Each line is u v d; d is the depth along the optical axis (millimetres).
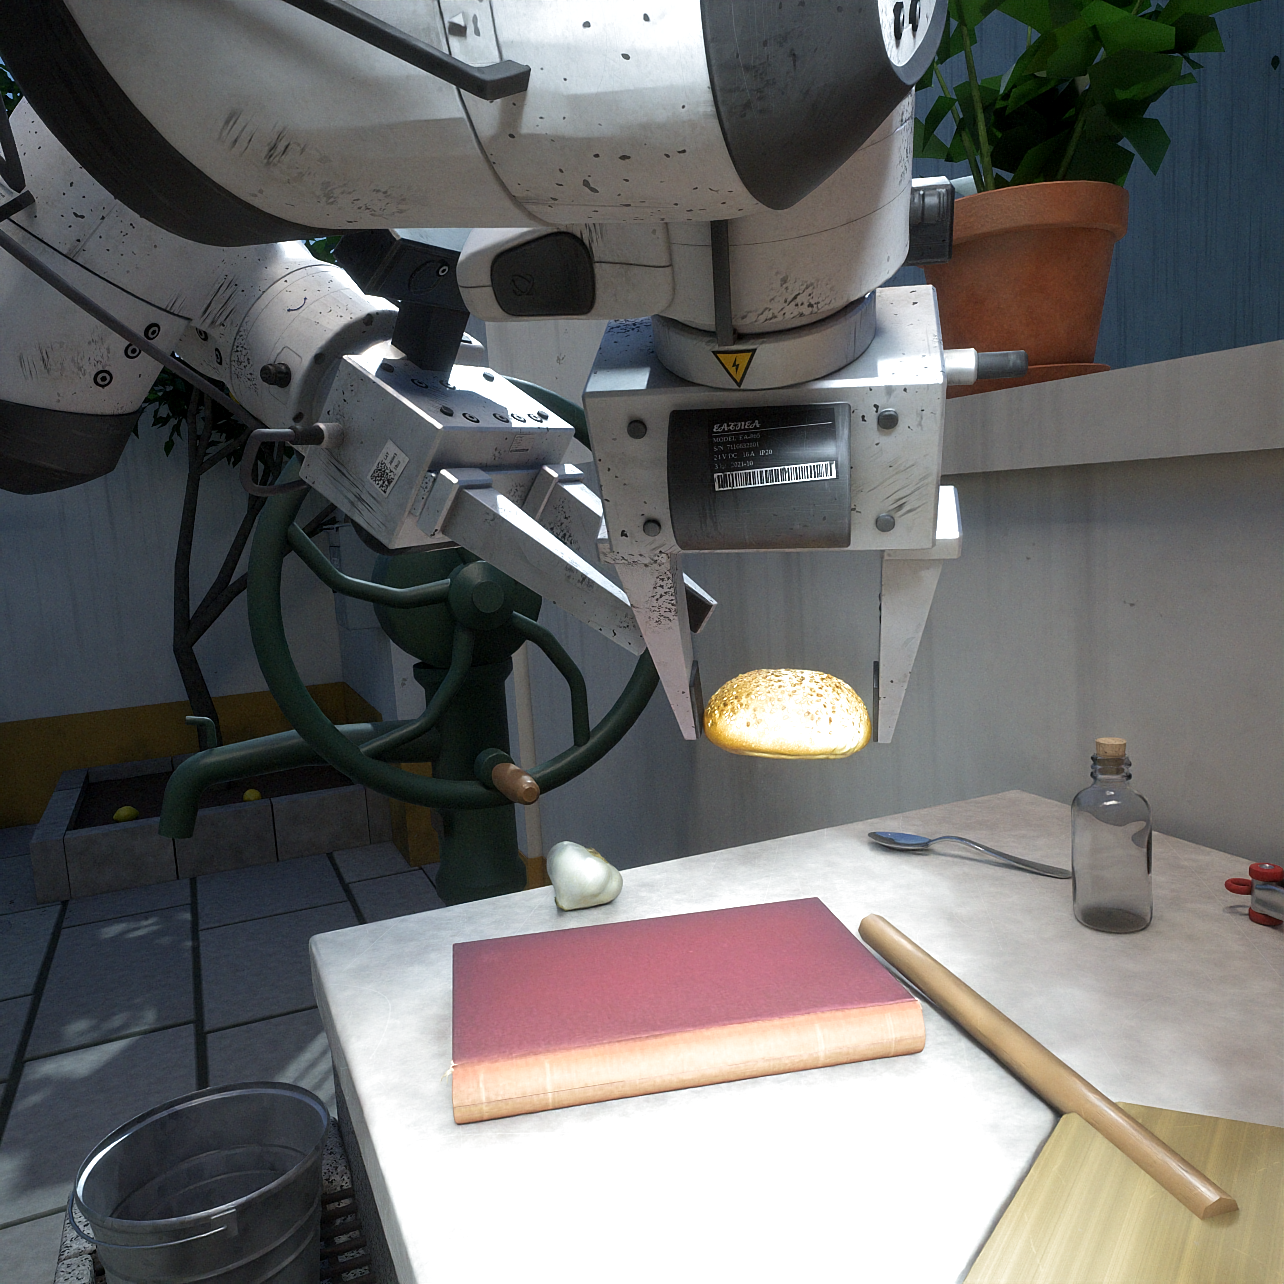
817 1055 448
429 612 1269
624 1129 422
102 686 4354
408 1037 508
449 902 1347
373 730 1299
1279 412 615
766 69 170
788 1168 392
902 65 197
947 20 909
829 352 314
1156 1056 451
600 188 196
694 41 165
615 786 1741
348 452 482
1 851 3945
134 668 4394
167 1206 1372
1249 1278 315
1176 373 674
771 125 178
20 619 4219
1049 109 942
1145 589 742
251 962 2786
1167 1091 426
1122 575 758
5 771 4245
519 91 178
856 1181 382
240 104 196
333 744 1172
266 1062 2262
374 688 3957
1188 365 665
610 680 1709
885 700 432
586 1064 434
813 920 554
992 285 910
